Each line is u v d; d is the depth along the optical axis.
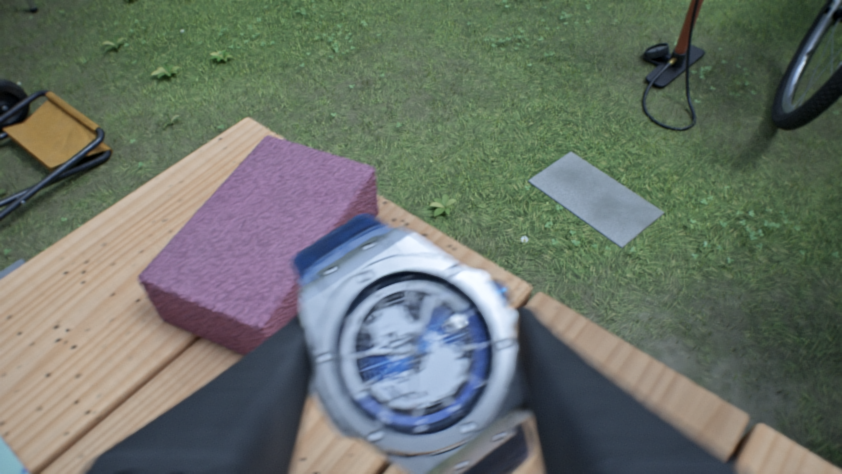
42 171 1.683
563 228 1.517
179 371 0.322
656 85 1.856
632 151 1.689
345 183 0.351
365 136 1.749
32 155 1.667
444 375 0.130
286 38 2.075
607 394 0.100
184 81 1.933
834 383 1.241
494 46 2.022
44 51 2.057
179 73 1.960
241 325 0.297
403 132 1.757
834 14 1.556
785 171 1.629
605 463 0.081
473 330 0.132
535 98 1.844
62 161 1.624
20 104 1.738
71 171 1.629
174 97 1.873
